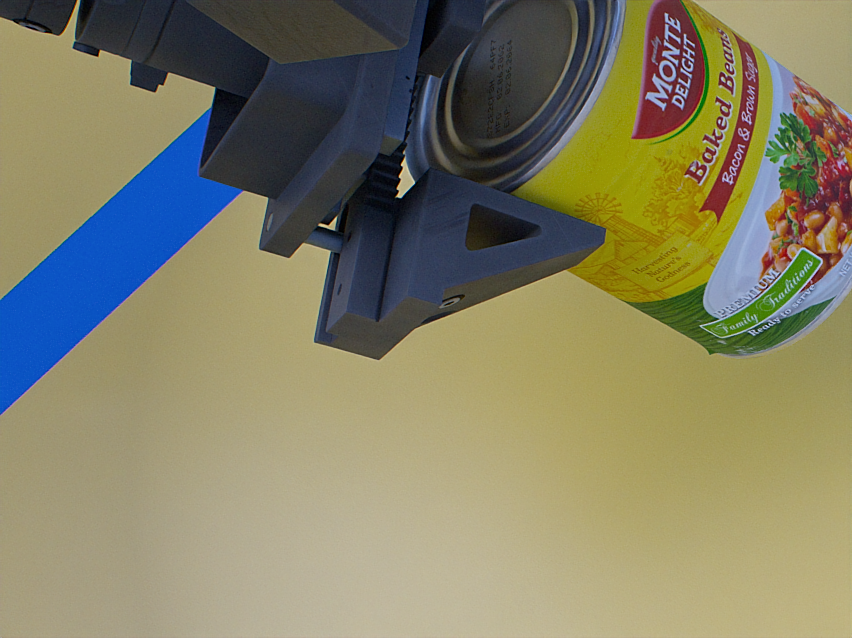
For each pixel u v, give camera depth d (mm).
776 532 632
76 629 629
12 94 663
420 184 458
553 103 470
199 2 333
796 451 637
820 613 627
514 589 629
